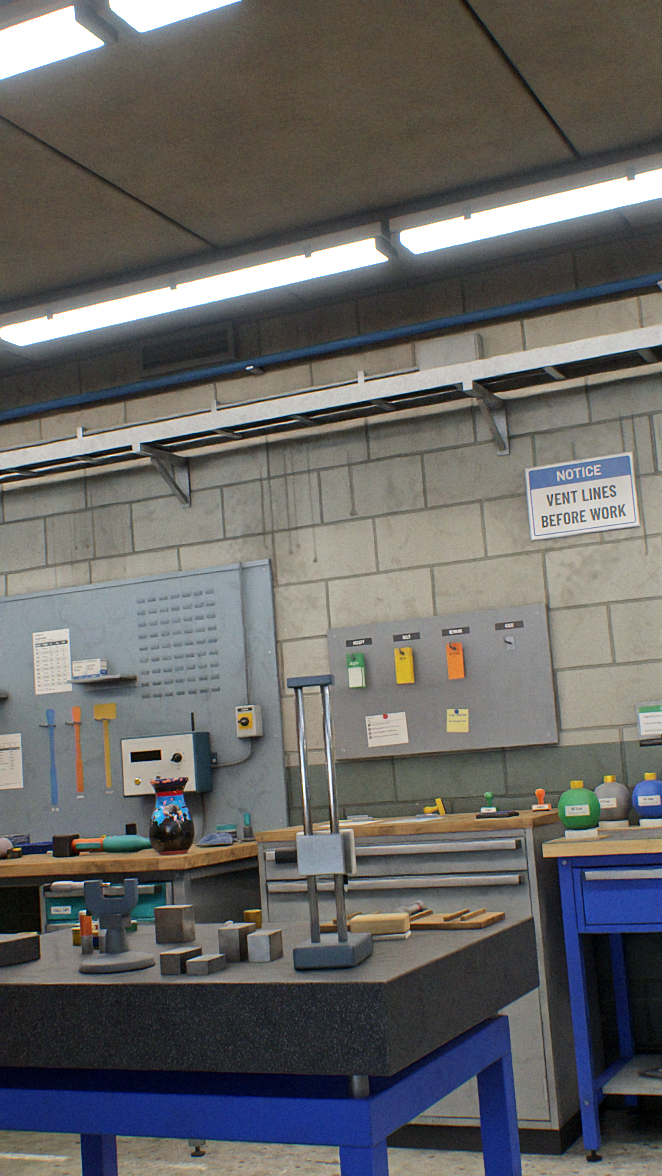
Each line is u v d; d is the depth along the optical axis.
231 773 5.098
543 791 4.443
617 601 4.577
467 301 4.883
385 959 2.032
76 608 5.440
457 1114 4.093
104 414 5.483
